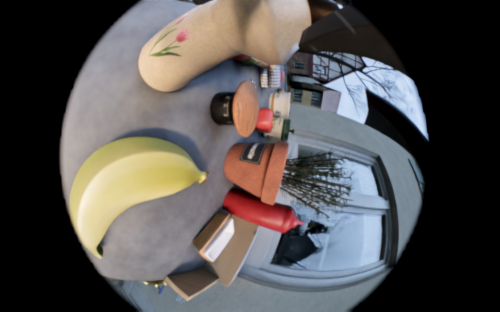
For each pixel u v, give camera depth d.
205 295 0.159
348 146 0.679
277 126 0.394
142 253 0.057
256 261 0.329
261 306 0.117
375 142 0.578
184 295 0.054
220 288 0.197
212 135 0.181
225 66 0.154
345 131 0.774
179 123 0.114
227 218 0.233
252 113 0.152
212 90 0.149
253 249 0.375
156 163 0.059
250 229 0.303
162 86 0.062
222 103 0.147
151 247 0.075
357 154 0.624
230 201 0.264
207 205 0.206
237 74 0.197
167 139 0.104
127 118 0.052
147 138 0.061
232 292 0.184
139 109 0.061
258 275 0.274
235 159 0.222
